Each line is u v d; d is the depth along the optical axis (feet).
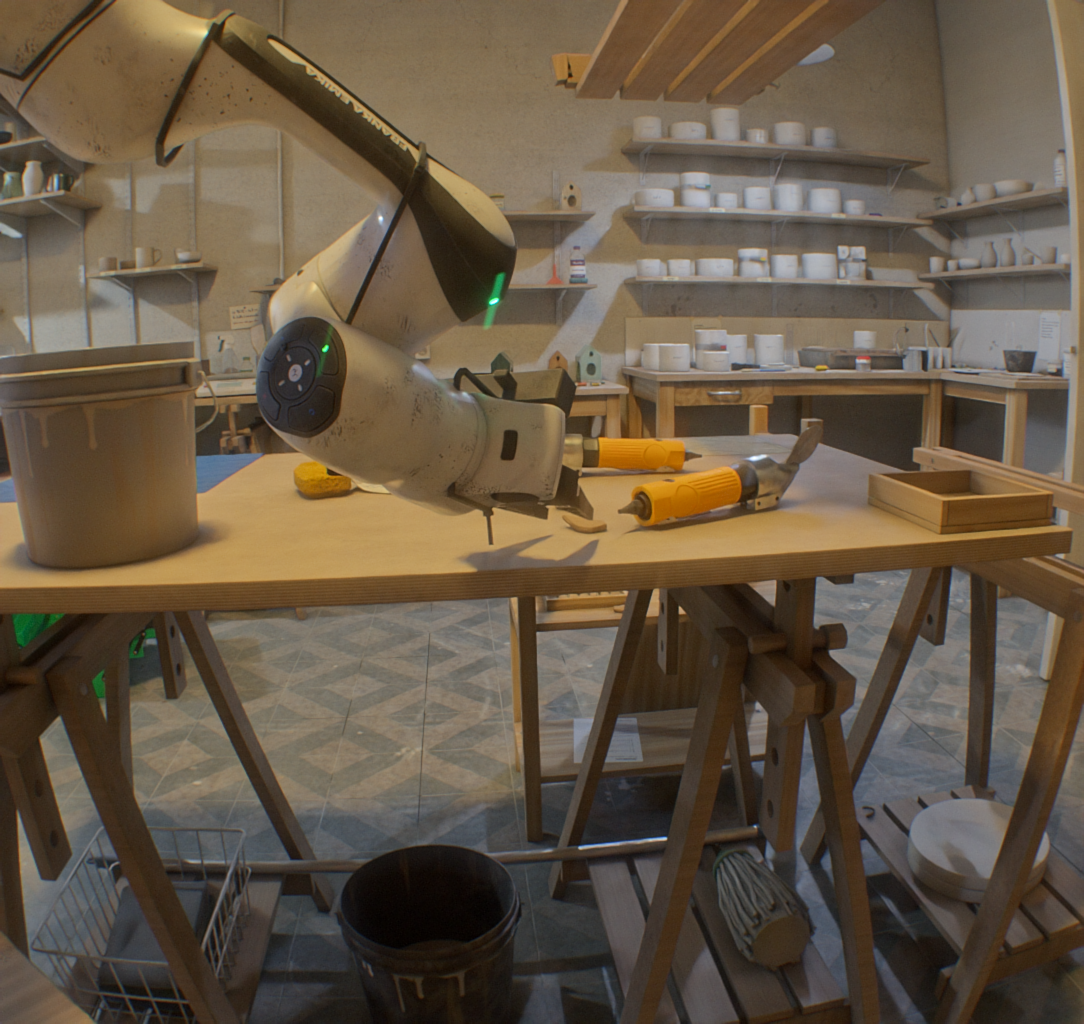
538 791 5.368
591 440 3.546
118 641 3.329
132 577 2.160
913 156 11.835
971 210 11.471
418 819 5.724
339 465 1.621
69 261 11.469
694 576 2.274
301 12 11.182
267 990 3.917
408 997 3.388
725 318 12.798
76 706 2.650
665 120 12.140
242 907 4.028
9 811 2.733
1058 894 3.711
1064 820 5.036
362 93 11.554
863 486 3.207
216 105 1.403
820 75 12.244
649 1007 2.956
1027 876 3.132
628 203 12.329
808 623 2.673
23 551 2.442
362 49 11.417
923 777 5.921
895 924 4.295
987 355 12.256
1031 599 3.648
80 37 1.235
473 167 11.967
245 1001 3.312
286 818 4.468
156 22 1.319
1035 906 3.646
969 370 10.432
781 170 12.483
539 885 4.954
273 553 2.406
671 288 12.653
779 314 12.924
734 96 3.967
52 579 2.133
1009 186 10.377
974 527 2.428
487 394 1.967
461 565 2.251
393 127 1.650
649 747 5.836
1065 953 3.455
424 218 1.612
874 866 4.894
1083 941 3.461
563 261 12.390
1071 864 4.520
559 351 12.644
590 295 12.535
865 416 13.420
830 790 3.019
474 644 9.159
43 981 1.221
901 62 12.331
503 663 8.609
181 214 11.572
